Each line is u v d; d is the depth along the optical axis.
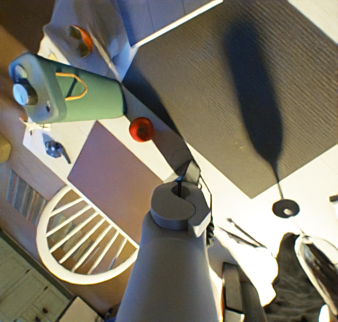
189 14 0.261
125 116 0.408
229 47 0.289
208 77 0.316
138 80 0.363
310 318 0.415
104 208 0.558
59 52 0.404
